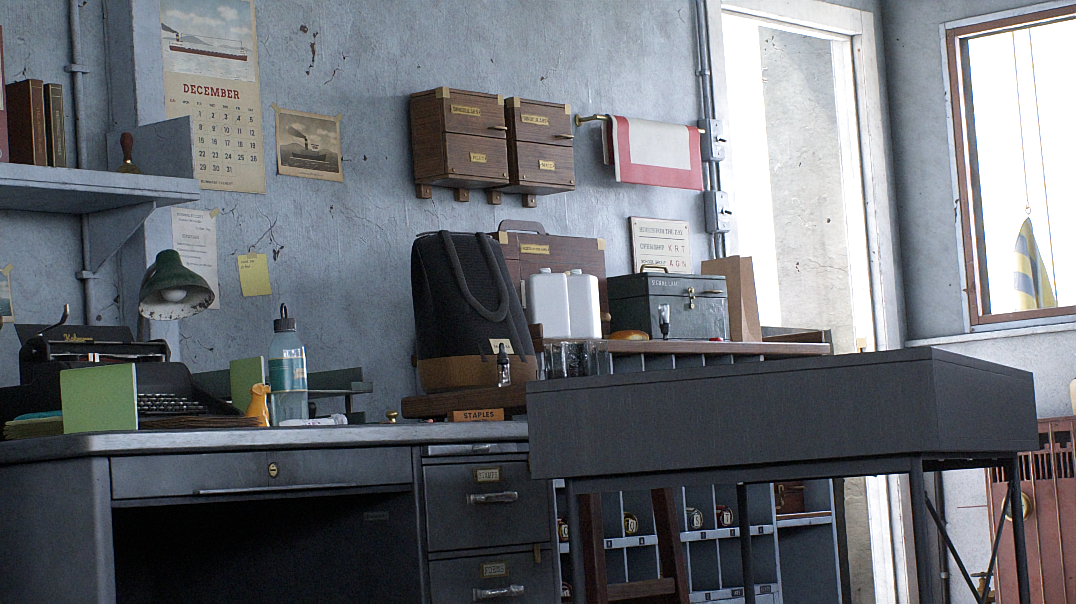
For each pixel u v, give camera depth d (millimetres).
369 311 5629
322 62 5594
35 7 4936
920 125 7573
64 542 3842
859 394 3461
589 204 6346
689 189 6579
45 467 3874
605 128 6362
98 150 5027
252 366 4439
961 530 7446
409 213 5778
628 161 6370
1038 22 7360
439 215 5864
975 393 3806
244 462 4066
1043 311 7298
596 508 4783
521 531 4616
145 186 4770
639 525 5805
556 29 6314
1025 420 4375
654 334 5956
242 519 4658
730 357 6116
